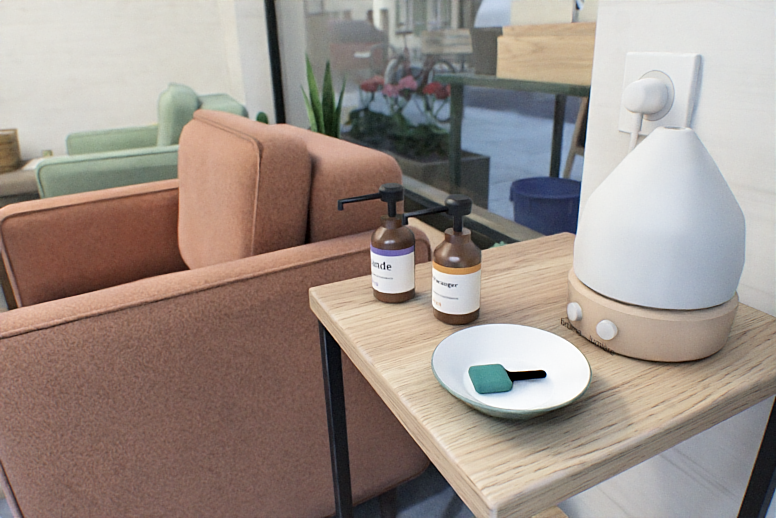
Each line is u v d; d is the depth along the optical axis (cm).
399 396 38.3
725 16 46.9
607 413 35.5
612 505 72.6
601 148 63.0
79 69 234.2
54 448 59.9
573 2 115.6
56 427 59.5
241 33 226.8
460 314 46.6
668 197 37.7
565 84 117.8
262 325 69.3
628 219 38.8
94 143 190.9
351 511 65.6
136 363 62.0
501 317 48.3
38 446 59.1
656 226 37.6
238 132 80.6
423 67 596.5
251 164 73.6
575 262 44.7
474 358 40.4
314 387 76.7
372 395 82.7
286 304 70.0
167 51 247.3
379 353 43.4
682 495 61.4
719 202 37.6
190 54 251.9
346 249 74.1
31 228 99.3
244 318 67.6
